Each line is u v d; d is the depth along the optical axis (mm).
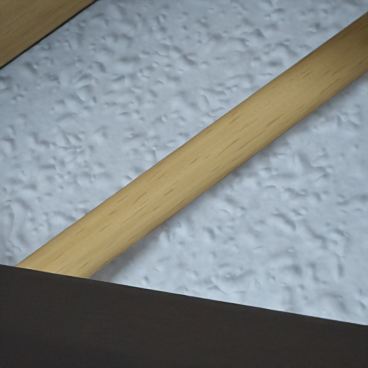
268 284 272
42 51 321
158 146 297
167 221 286
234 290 273
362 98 288
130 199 211
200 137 213
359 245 270
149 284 280
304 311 266
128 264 284
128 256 285
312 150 285
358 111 287
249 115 212
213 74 303
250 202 283
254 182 285
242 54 304
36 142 308
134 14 319
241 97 297
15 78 319
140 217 210
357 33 214
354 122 286
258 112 212
